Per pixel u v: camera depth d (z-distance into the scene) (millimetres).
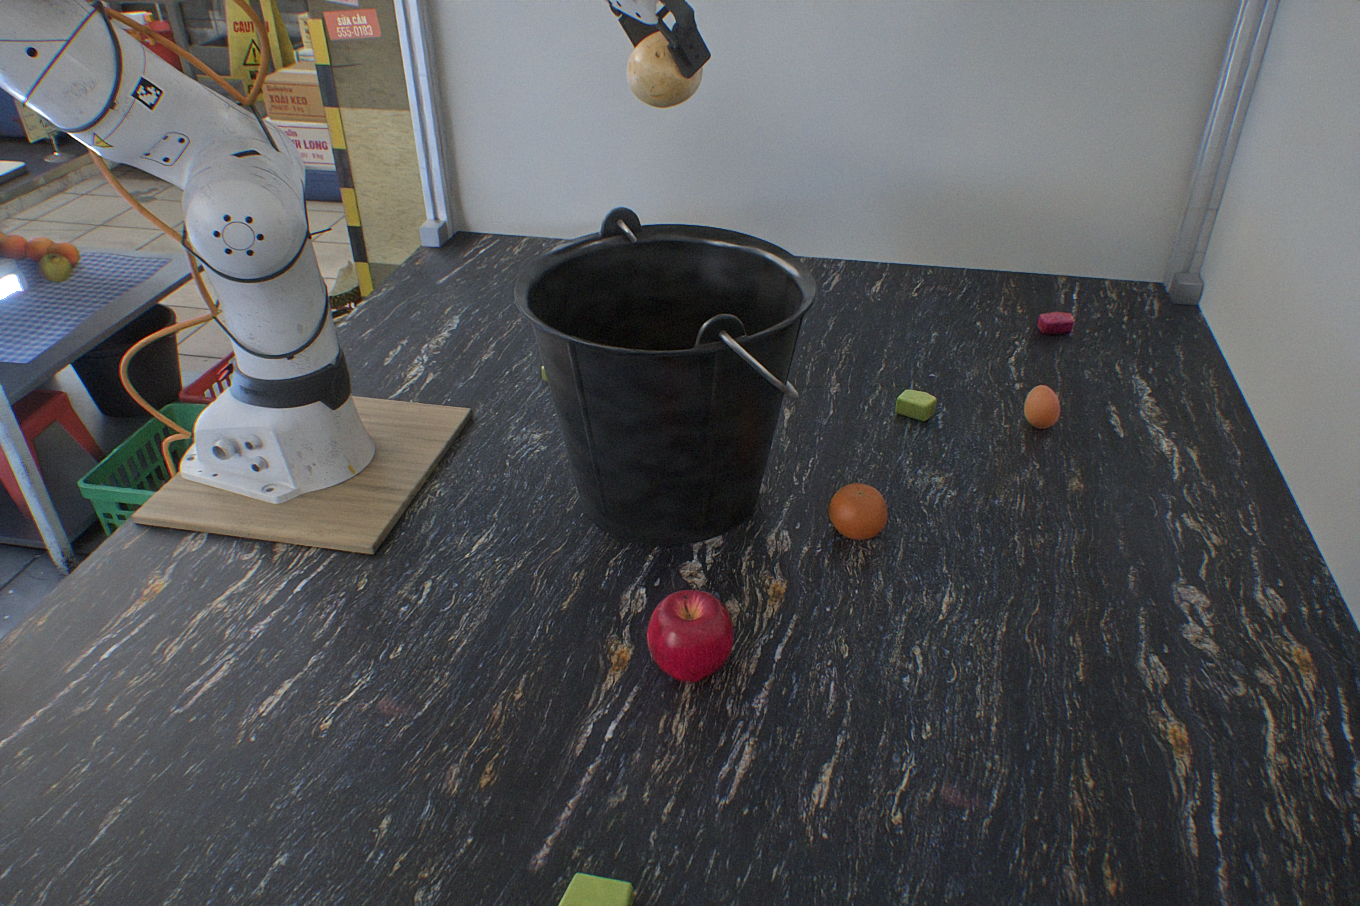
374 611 1030
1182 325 1543
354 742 891
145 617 1024
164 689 944
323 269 3635
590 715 915
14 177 2051
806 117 1641
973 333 1526
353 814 829
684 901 764
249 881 780
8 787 854
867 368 1439
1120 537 1120
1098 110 1548
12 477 2283
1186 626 1004
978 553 1099
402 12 1638
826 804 834
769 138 1671
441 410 1329
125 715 918
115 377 2604
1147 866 786
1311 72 1257
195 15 6075
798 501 1179
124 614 1028
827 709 919
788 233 1753
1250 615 1016
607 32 1630
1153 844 802
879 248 1735
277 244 976
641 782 854
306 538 1110
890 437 1291
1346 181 1129
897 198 1682
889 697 930
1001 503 1174
